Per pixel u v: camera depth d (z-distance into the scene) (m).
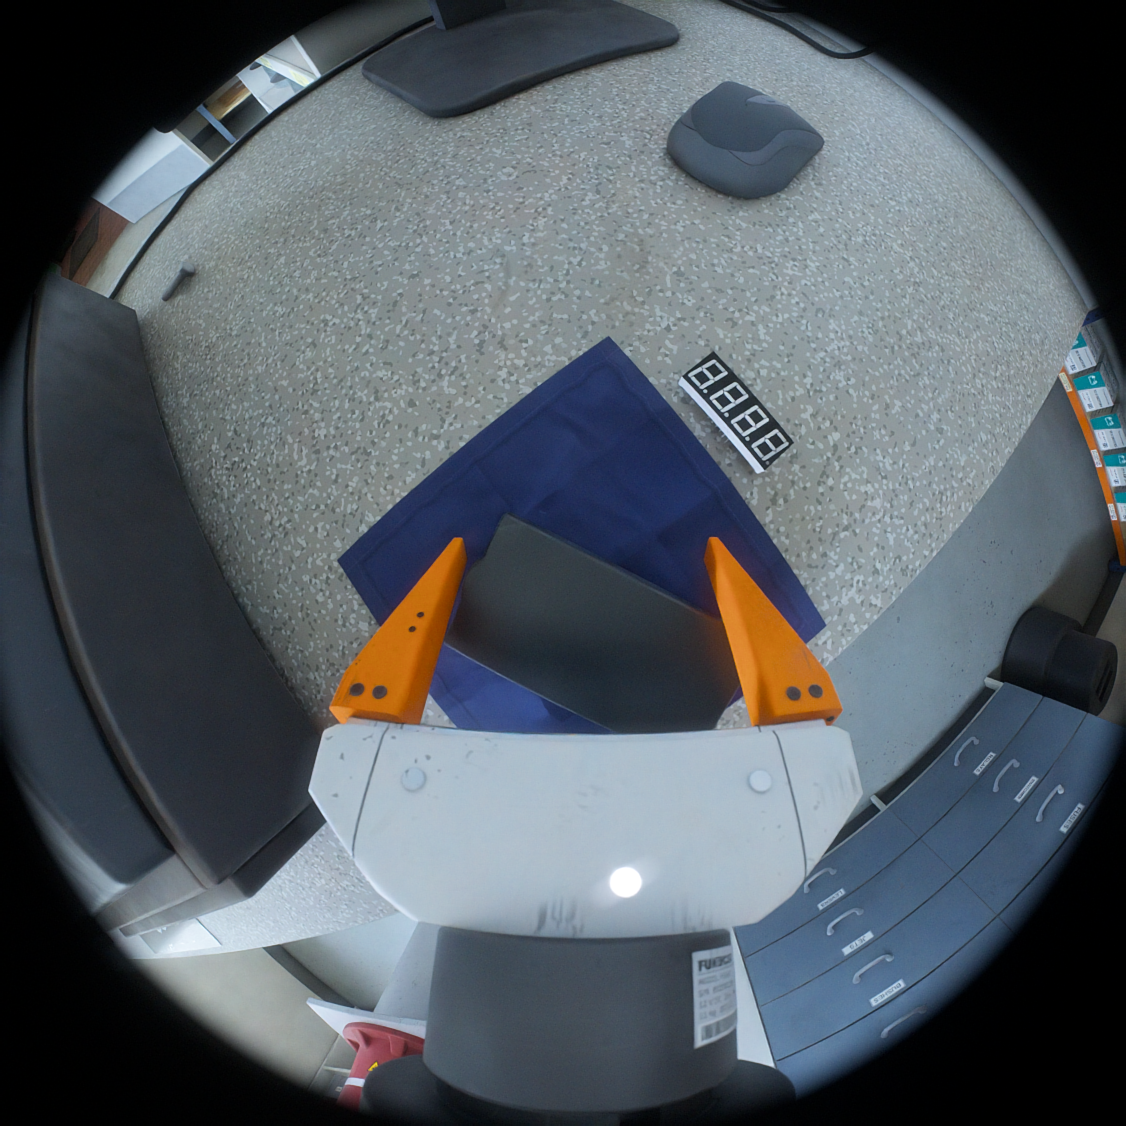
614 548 0.171
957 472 0.156
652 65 0.157
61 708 0.071
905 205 0.148
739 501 0.166
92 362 0.134
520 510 0.174
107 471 0.130
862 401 0.160
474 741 0.089
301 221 0.180
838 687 1.045
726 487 0.166
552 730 0.176
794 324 0.161
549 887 0.063
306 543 0.184
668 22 0.140
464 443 0.176
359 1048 0.262
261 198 0.183
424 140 0.172
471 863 0.066
